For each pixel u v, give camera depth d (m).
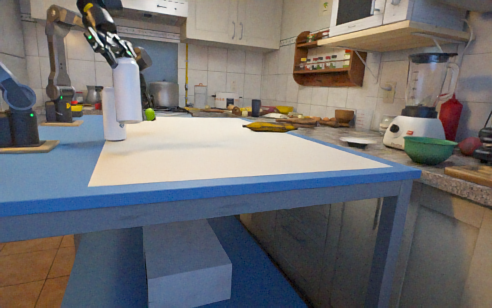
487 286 0.701
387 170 0.723
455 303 0.780
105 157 0.684
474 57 1.205
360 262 1.099
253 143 0.983
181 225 1.441
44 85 2.336
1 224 0.424
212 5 2.395
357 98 1.830
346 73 1.887
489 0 1.020
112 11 0.784
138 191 0.481
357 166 0.742
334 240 1.223
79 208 0.451
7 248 1.842
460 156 1.046
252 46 2.635
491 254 0.691
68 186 0.485
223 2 2.424
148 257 1.157
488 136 0.891
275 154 0.828
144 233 1.342
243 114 2.137
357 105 1.833
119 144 0.839
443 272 0.807
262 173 0.627
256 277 1.333
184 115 2.231
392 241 0.787
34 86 2.311
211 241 1.307
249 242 1.638
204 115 2.286
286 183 0.593
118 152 0.741
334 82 1.999
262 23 2.599
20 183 0.486
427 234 0.846
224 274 1.147
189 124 1.390
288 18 2.566
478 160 0.991
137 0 2.081
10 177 0.512
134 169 0.601
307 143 1.047
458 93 1.267
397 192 0.747
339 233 1.200
